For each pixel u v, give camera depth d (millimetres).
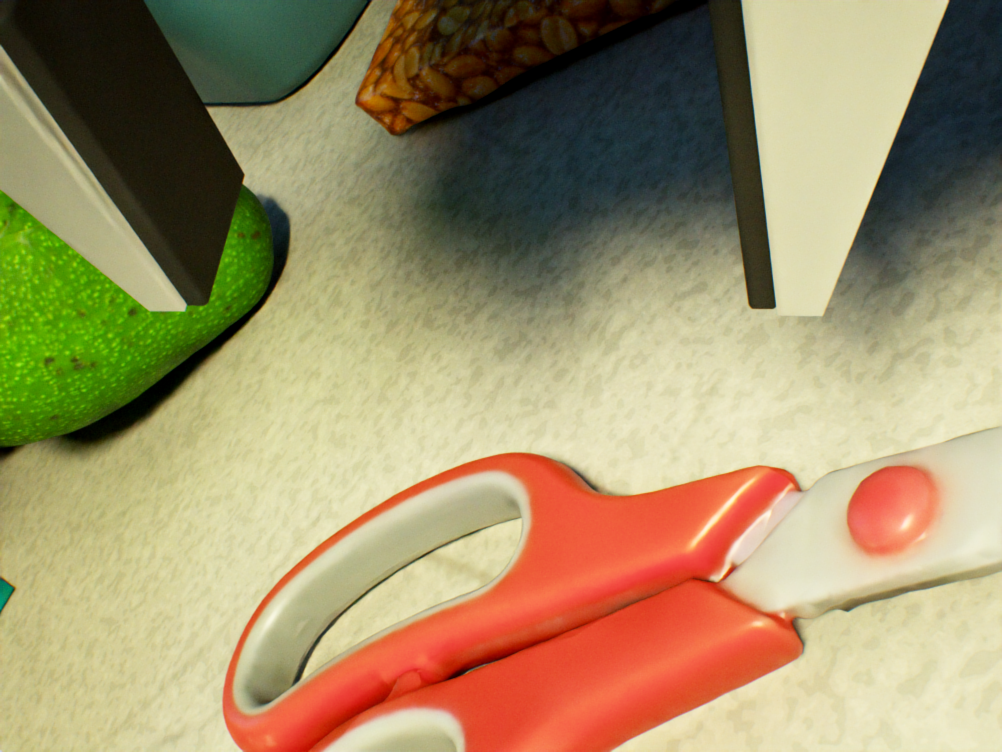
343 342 291
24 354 294
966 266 181
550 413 228
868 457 176
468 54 291
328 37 376
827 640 165
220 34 366
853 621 164
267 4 364
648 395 213
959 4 210
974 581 156
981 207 185
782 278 97
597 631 176
